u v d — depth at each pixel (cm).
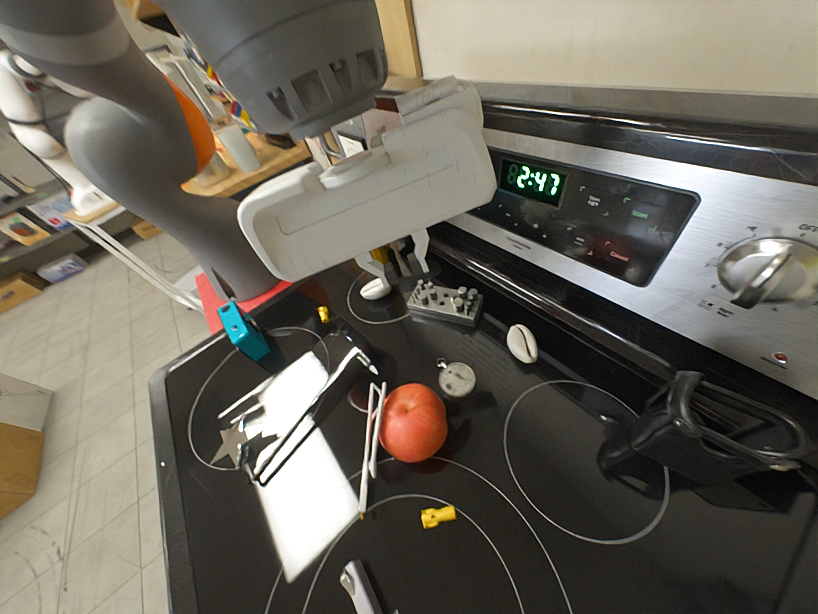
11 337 261.4
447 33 57.8
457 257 55.4
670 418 23.0
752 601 22.7
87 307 269.0
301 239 22.4
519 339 38.6
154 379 50.6
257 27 13.1
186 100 53.8
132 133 50.2
